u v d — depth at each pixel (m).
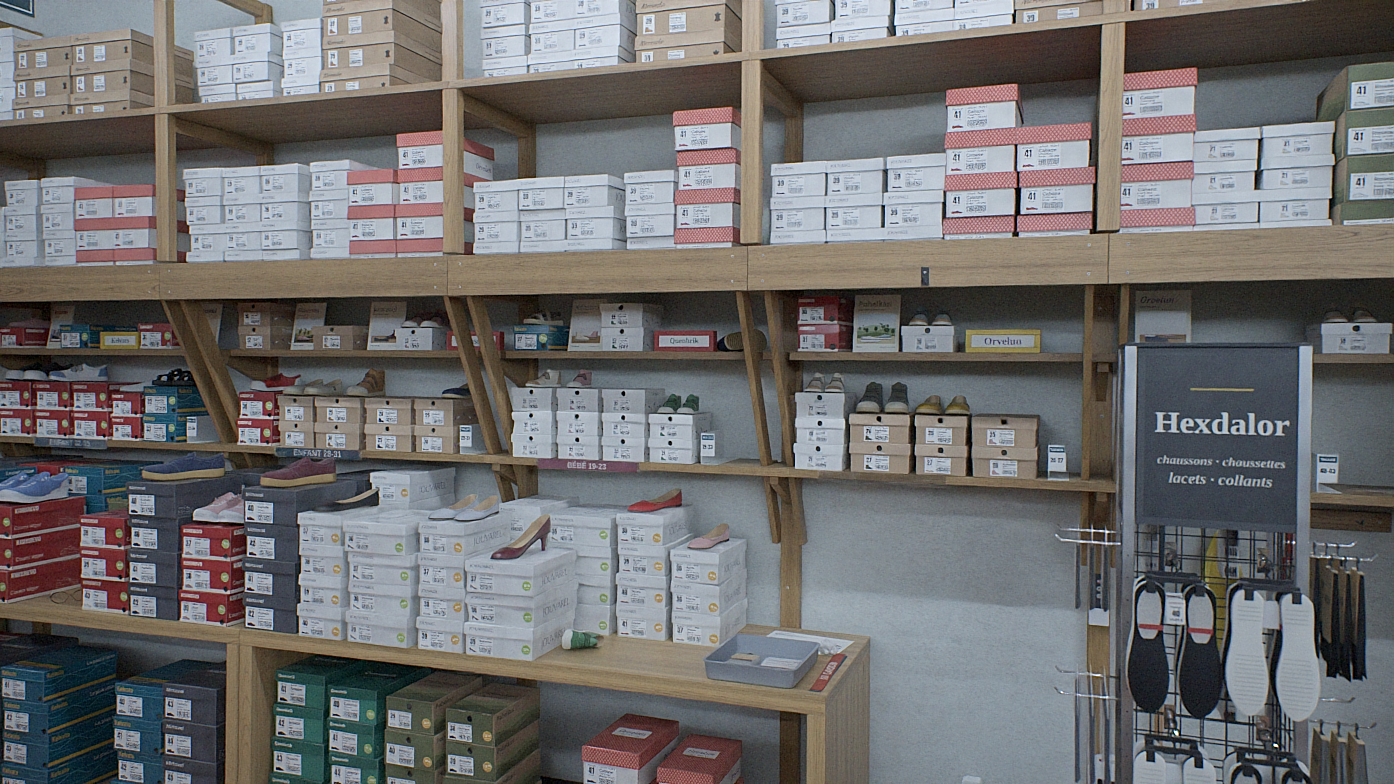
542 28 3.666
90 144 4.700
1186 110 2.903
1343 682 3.259
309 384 4.447
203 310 4.216
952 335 3.369
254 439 4.329
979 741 3.632
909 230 3.171
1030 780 3.577
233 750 3.779
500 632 3.399
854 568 3.772
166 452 4.870
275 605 3.717
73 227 4.341
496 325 4.263
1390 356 2.944
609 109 3.917
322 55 3.992
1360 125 2.763
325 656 3.980
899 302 3.522
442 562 3.478
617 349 3.776
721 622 3.542
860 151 3.740
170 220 4.096
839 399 3.482
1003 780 3.608
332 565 3.612
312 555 3.639
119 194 4.247
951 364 3.642
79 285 4.225
